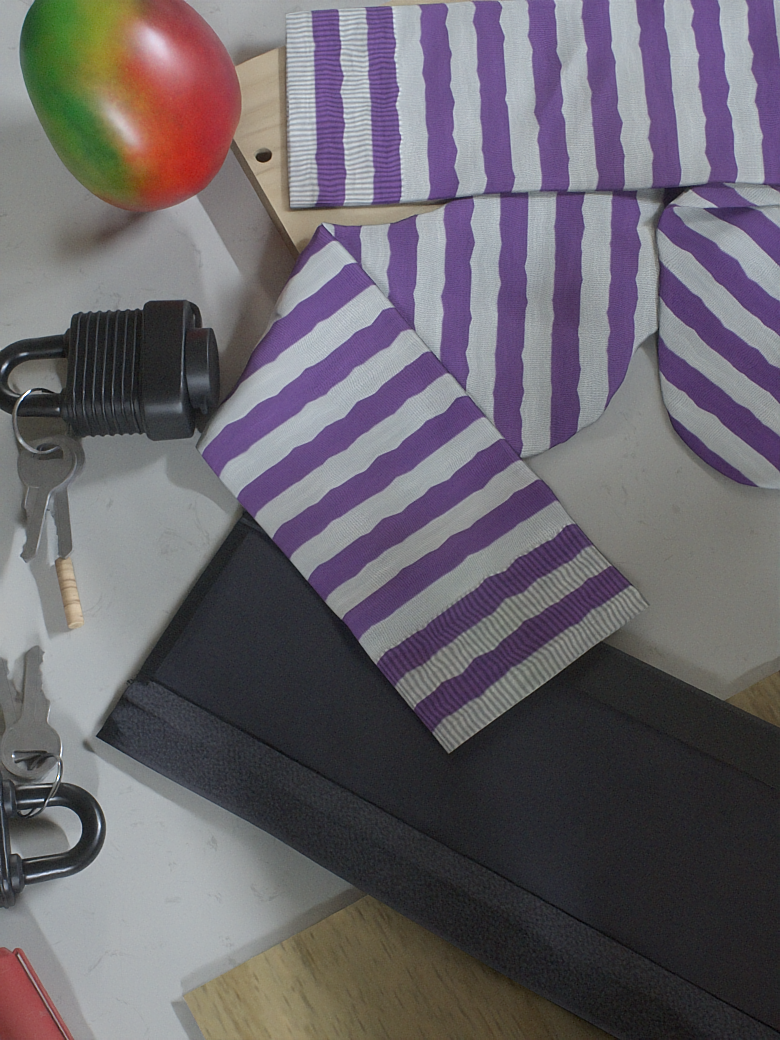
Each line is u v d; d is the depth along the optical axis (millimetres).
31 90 776
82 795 722
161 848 729
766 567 768
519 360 797
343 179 815
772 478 779
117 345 775
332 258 790
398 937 714
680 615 761
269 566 766
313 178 815
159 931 718
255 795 732
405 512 773
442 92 829
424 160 818
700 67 830
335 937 714
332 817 728
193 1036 704
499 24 842
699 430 787
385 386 788
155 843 730
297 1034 702
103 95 766
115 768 740
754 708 744
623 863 719
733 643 757
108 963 714
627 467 784
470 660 747
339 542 766
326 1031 702
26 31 768
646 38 837
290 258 819
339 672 749
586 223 809
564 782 731
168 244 821
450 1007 705
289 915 720
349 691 746
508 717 741
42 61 764
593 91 828
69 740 744
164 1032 705
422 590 756
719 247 806
